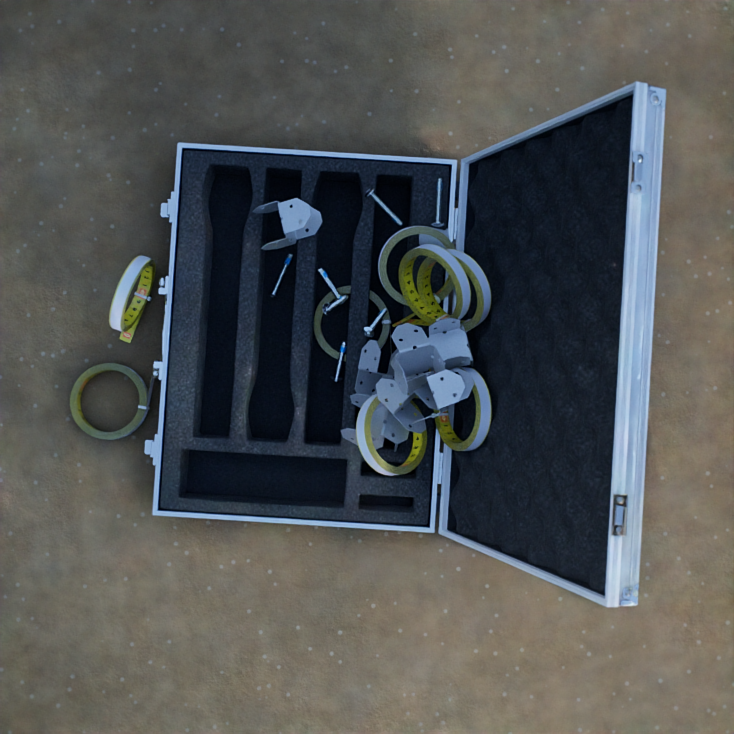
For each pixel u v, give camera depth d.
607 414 0.734
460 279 0.888
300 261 0.983
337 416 1.026
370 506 1.003
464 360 0.897
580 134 0.797
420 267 0.939
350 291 1.020
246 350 0.981
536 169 0.864
